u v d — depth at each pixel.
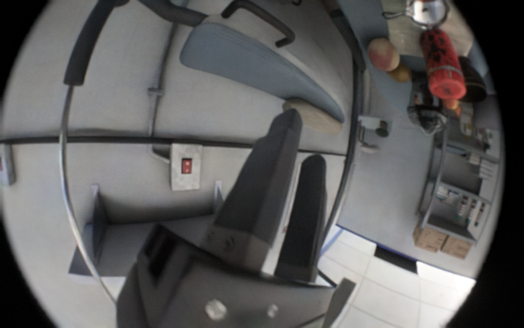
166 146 0.317
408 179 0.941
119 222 0.259
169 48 0.254
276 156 0.063
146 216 0.309
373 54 0.179
